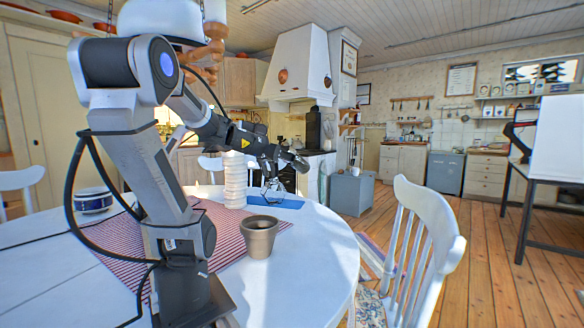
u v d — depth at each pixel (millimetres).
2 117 2085
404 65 4326
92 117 233
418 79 4206
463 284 1596
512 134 2184
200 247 360
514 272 1730
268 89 3058
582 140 1528
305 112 3421
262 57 3861
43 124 2291
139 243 697
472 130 3791
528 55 3288
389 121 4616
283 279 532
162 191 294
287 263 595
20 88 2152
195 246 360
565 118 1563
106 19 2572
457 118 3907
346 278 535
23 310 441
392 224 2602
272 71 3072
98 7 2432
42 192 2333
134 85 253
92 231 778
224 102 3531
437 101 4060
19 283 519
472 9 2476
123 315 429
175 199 316
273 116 3855
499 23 2773
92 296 478
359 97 4949
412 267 709
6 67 2062
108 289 499
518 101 3411
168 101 347
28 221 868
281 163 1500
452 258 369
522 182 3082
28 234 760
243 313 434
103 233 763
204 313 386
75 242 706
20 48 2128
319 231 782
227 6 2413
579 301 1438
